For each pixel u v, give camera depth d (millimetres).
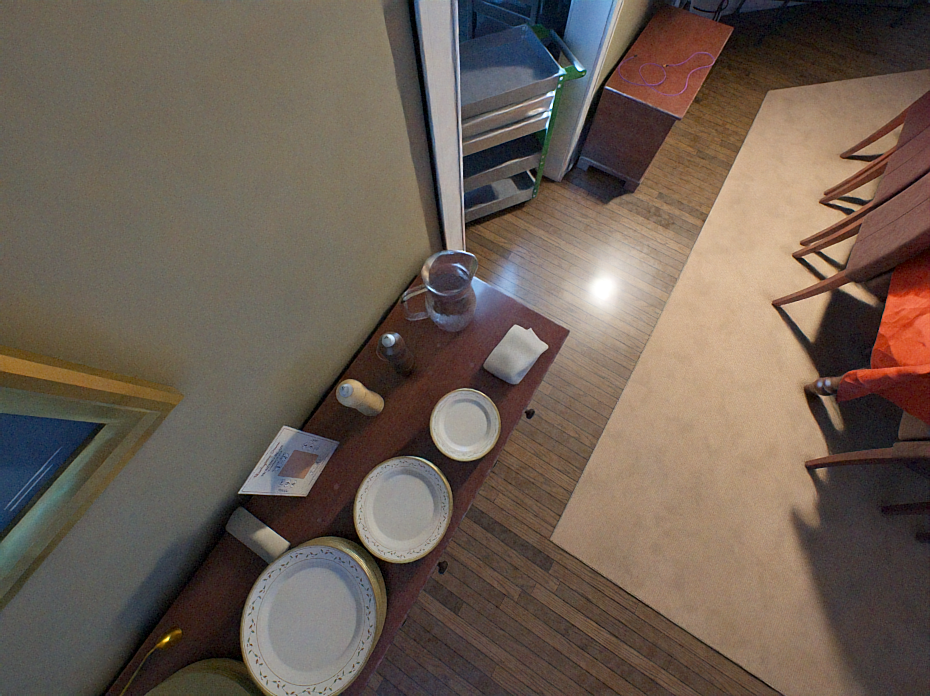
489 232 2077
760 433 1701
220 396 600
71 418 388
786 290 1943
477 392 829
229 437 679
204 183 401
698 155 2256
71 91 275
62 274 330
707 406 1744
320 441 801
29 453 377
